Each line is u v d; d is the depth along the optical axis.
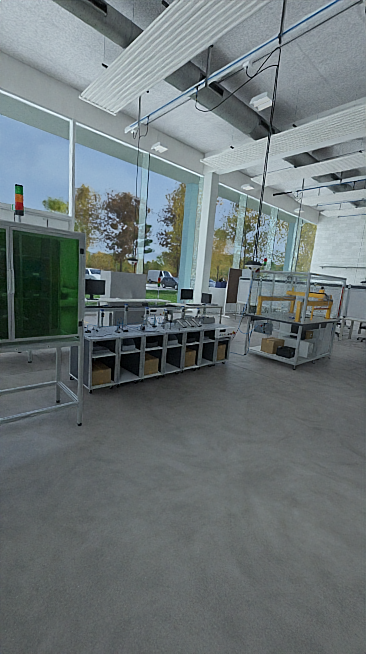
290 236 20.919
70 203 8.864
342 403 4.098
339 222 18.636
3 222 2.205
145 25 5.989
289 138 8.278
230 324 10.568
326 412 3.758
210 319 5.545
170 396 3.854
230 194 15.120
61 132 9.695
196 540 1.775
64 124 9.132
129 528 1.820
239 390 4.266
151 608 1.395
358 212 15.401
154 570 1.575
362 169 12.190
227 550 1.726
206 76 6.323
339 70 6.781
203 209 12.158
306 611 1.437
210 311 13.264
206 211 12.038
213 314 13.121
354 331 11.408
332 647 1.301
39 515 1.860
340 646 1.307
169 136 10.685
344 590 1.552
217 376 4.800
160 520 1.898
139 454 2.569
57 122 9.042
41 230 2.381
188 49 5.534
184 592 1.477
